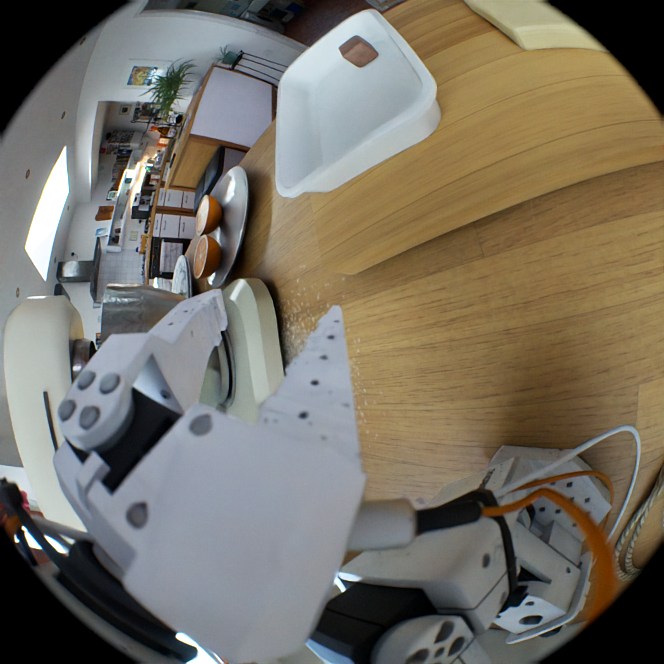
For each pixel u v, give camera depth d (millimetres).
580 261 89
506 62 65
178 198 3067
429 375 160
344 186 165
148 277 2717
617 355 75
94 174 2164
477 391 137
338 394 56
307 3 1747
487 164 96
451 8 64
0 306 593
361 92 143
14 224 610
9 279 708
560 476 60
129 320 183
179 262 601
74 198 2070
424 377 163
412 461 169
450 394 150
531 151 78
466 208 110
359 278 199
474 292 137
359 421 205
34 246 1406
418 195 126
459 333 145
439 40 88
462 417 143
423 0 74
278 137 166
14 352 98
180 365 71
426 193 123
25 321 113
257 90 1686
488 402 132
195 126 1257
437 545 55
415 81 110
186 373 75
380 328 187
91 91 764
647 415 54
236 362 283
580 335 92
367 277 194
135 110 2297
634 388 65
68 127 881
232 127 1471
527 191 91
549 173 75
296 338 261
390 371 182
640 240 57
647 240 53
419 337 165
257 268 318
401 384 176
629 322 69
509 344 123
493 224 124
